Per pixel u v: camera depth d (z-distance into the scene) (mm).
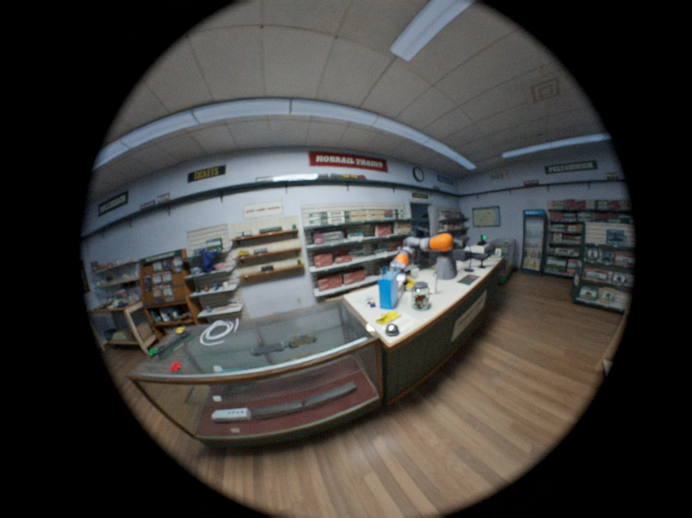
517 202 2618
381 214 2693
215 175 1539
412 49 501
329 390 743
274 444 425
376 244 2852
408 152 2731
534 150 1392
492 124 1298
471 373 882
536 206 2125
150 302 908
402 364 736
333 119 1583
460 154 2571
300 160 2158
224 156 1552
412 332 647
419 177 3357
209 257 1418
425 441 447
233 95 701
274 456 333
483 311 1427
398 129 1821
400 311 861
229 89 609
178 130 654
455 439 386
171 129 543
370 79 933
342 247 2660
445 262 1217
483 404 547
